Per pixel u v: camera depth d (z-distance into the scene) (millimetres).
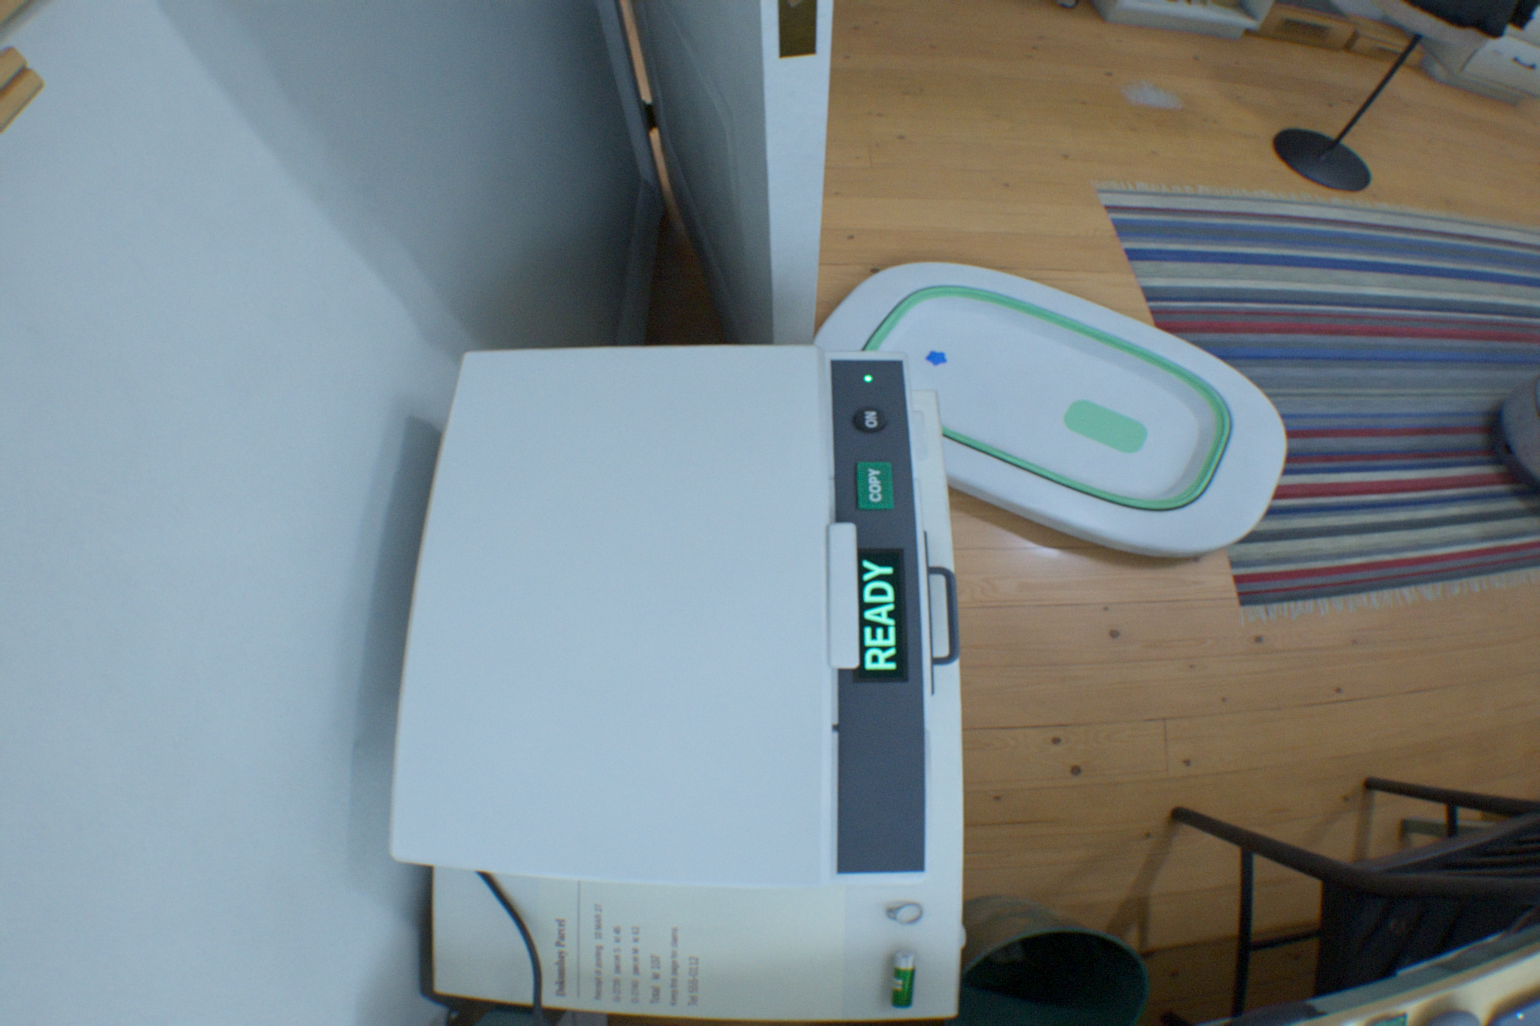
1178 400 1289
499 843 358
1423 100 1788
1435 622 1111
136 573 276
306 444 412
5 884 168
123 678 260
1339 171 1591
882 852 365
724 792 369
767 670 396
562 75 856
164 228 281
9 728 196
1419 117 1741
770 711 387
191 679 303
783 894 465
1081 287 1438
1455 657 1079
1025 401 1298
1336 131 1682
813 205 551
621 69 1121
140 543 279
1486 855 559
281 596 383
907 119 1673
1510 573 1136
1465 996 295
